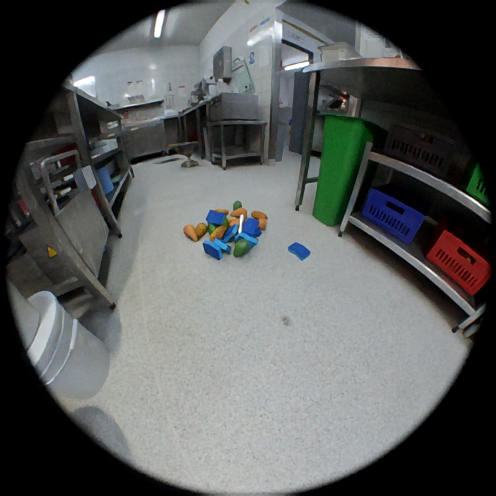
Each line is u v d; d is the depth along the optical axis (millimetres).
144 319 508
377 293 588
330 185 846
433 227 734
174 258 756
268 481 173
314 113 711
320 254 783
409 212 543
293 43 1565
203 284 644
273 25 966
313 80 594
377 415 258
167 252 788
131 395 311
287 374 393
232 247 821
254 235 798
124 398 299
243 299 595
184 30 1654
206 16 1336
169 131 3457
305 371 396
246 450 239
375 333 458
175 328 496
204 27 1670
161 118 2717
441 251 443
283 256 773
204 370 400
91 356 300
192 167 2171
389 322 480
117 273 665
